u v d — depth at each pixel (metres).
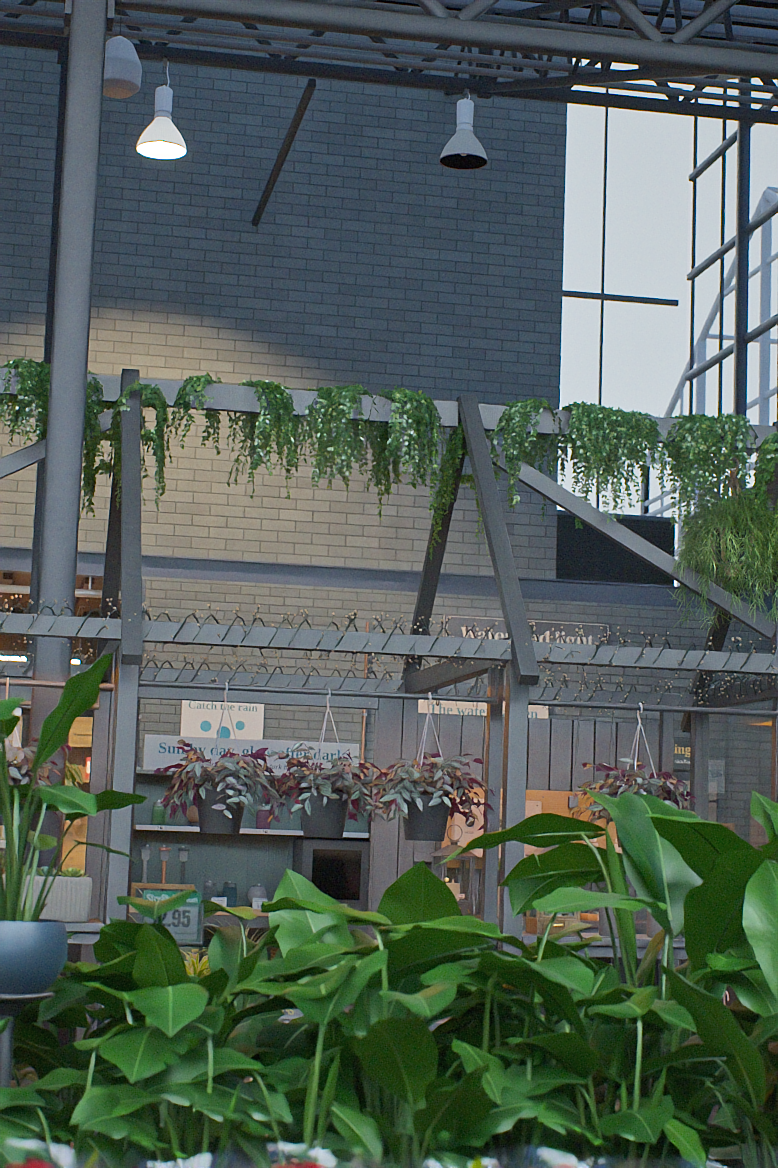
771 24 13.617
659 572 19.112
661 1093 4.169
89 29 8.002
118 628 7.015
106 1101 3.966
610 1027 4.686
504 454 8.405
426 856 9.145
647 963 5.542
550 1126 4.103
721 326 18.626
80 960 8.811
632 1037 4.534
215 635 7.074
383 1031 3.980
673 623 15.772
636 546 8.464
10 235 15.318
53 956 4.361
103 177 15.503
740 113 14.971
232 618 15.138
